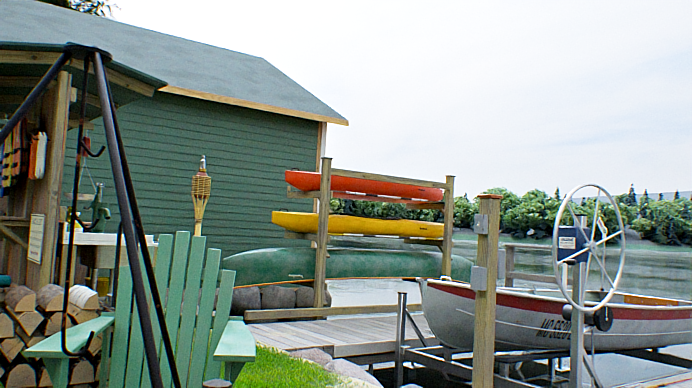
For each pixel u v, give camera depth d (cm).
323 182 684.0
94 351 290.2
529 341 474.2
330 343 536.3
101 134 781.9
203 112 868.9
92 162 774.0
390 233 769.2
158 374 86.2
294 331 587.4
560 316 472.6
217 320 280.9
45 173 397.4
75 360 287.7
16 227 478.7
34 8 947.8
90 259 391.0
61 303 280.0
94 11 1651.3
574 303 401.1
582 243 419.7
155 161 824.4
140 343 270.3
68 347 207.1
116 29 1017.0
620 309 503.1
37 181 419.3
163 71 867.2
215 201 877.2
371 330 619.6
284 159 951.5
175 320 277.7
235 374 217.8
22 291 285.5
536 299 458.1
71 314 289.7
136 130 808.8
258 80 1039.4
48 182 362.3
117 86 419.1
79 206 763.2
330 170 687.5
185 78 874.6
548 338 478.7
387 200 803.5
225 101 860.8
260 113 926.6
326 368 432.6
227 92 885.3
